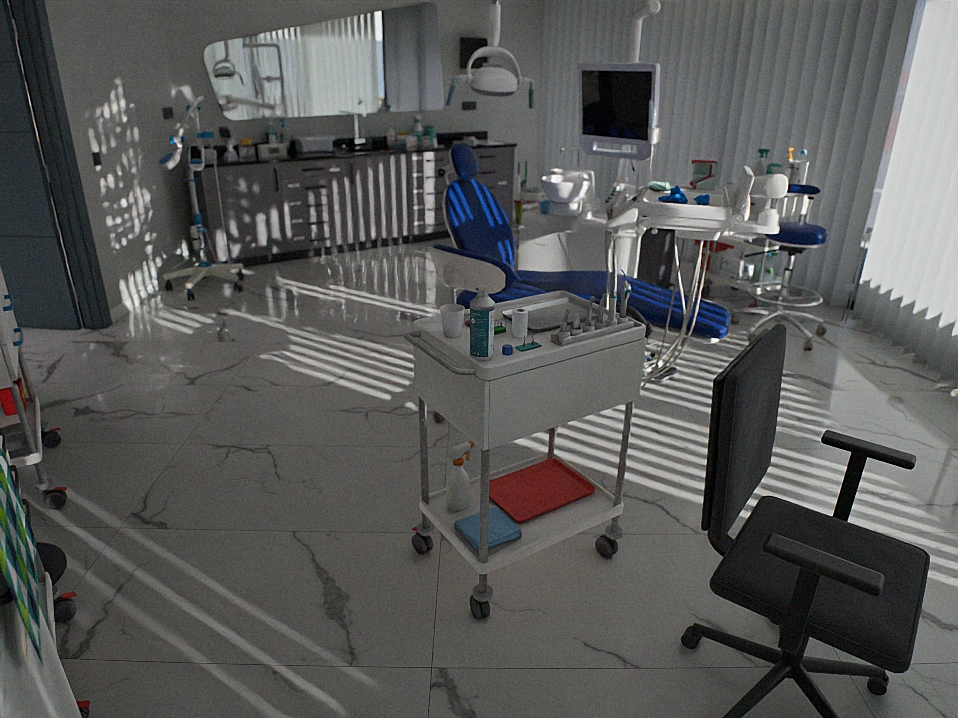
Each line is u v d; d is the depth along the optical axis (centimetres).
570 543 237.2
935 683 181.0
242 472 276.4
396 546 234.9
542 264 414.1
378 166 582.8
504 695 178.7
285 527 243.7
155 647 191.6
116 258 439.3
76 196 389.7
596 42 606.7
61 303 413.6
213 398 337.4
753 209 443.0
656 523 247.9
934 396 346.3
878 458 168.9
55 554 225.1
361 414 323.6
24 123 367.6
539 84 699.4
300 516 249.8
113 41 428.0
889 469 281.7
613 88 336.3
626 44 581.3
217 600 209.5
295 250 569.4
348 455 289.5
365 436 304.5
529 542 204.3
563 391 183.6
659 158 575.7
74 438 299.4
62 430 305.9
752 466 163.0
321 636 196.9
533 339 182.0
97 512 249.8
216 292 494.9
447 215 331.9
